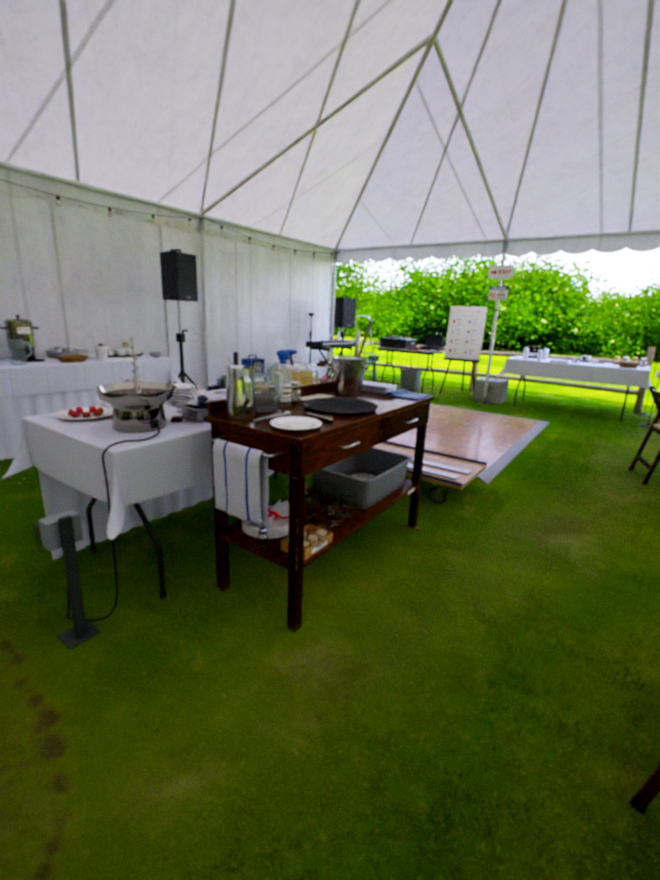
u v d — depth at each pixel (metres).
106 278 4.808
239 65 3.473
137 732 1.340
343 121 4.449
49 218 4.259
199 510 2.842
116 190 4.690
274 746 1.315
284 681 1.549
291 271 7.220
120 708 1.417
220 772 1.234
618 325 17.779
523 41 3.516
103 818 1.109
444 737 1.365
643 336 17.300
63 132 3.693
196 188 5.023
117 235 4.814
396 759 1.278
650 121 3.942
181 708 1.427
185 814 1.128
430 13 3.433
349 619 1.880
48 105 3.384
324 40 3.412
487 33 3.512
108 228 4.728
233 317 6.390
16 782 1.186
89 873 1.003
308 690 1.516
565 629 1.874
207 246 5.792
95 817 1.113
